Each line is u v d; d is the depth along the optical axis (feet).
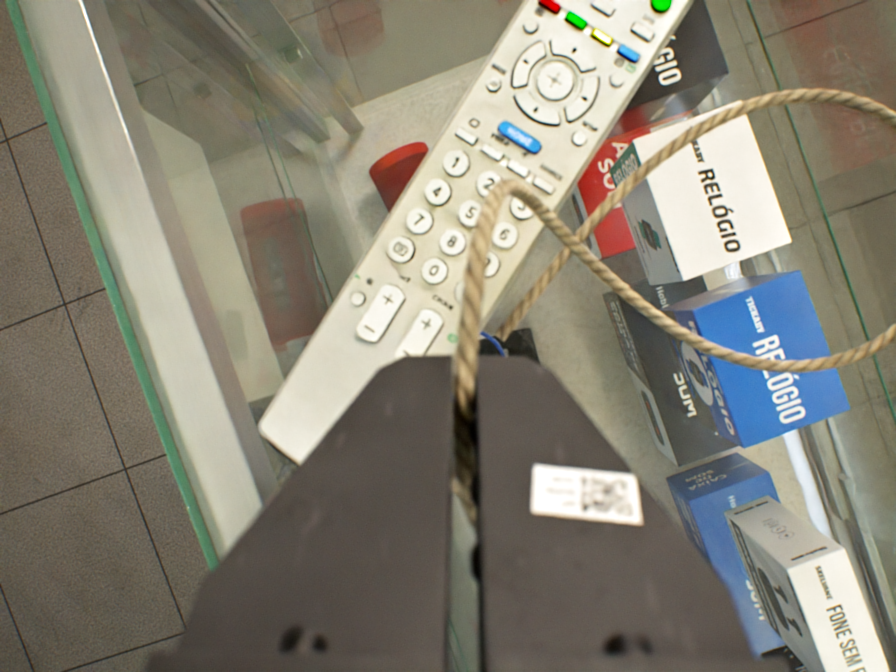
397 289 0.742
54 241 4.234
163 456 4.244
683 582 0.304
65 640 4.333
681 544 0.323
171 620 4.283
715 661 0.249
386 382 0.434
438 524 0.332
